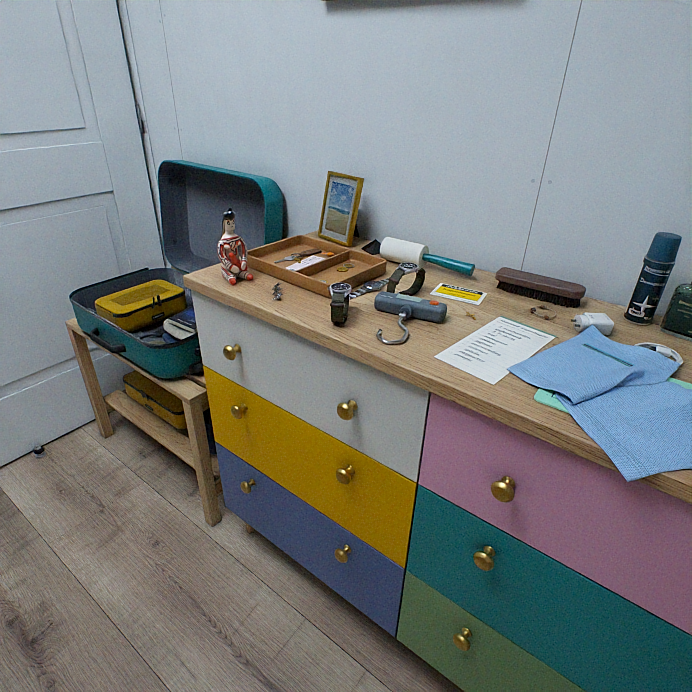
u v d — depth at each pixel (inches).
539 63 33.96
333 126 46.83
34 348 64.25
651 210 33.25
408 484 32.95
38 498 61.65
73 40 56.30
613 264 36.10
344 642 46.95
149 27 57.61
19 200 57.12
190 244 68.07
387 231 47.73
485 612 33.21
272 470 44.26
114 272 69.63
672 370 27.64
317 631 47.81
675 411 23.94
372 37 40.83
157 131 64.69
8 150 54.76
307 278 36.97
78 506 60.67
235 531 57.86
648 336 32.09
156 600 50.26
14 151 55.11
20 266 59.63
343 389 33.28
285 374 36.92
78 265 65.22
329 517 41.22
